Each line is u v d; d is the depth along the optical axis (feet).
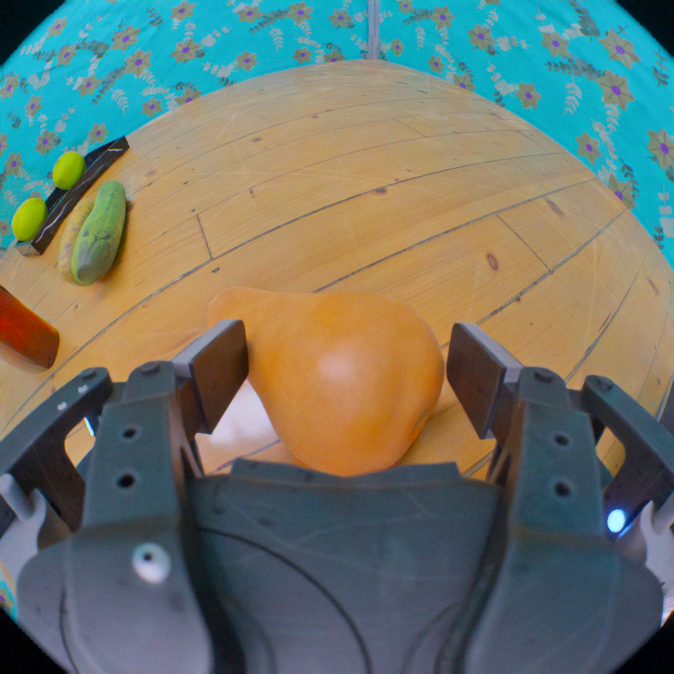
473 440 0.410
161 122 1.151
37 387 0.465
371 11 1.042
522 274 0.539
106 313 0.546
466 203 0.634
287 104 0.983
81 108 0.737
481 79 1.012
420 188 0.658
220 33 0.893
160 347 0.500
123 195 0.665
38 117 0.480
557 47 0.430
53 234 0.783
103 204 0.559
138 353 0.497
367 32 1.272
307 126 0.845
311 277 0.548
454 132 0.823
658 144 0.322
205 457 0.414
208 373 0.227
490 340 0.247
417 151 0.744
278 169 0.718
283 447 0.421
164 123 1.124
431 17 0.834
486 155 0.754
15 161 0.553
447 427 0.423
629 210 0.709
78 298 0.579
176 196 0.712
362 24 1.184
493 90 1.009
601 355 0.450
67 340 0.522
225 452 0.418
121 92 0.874
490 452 0.399
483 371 0.227
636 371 0.422
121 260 0.617
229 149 0.810
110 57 0.562
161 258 0.601
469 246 0.572
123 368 0.484
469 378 0.257
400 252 0.566
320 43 1.280
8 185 0.623
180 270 0.578
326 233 0.595
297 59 1.359
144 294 0.559
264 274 0.557
